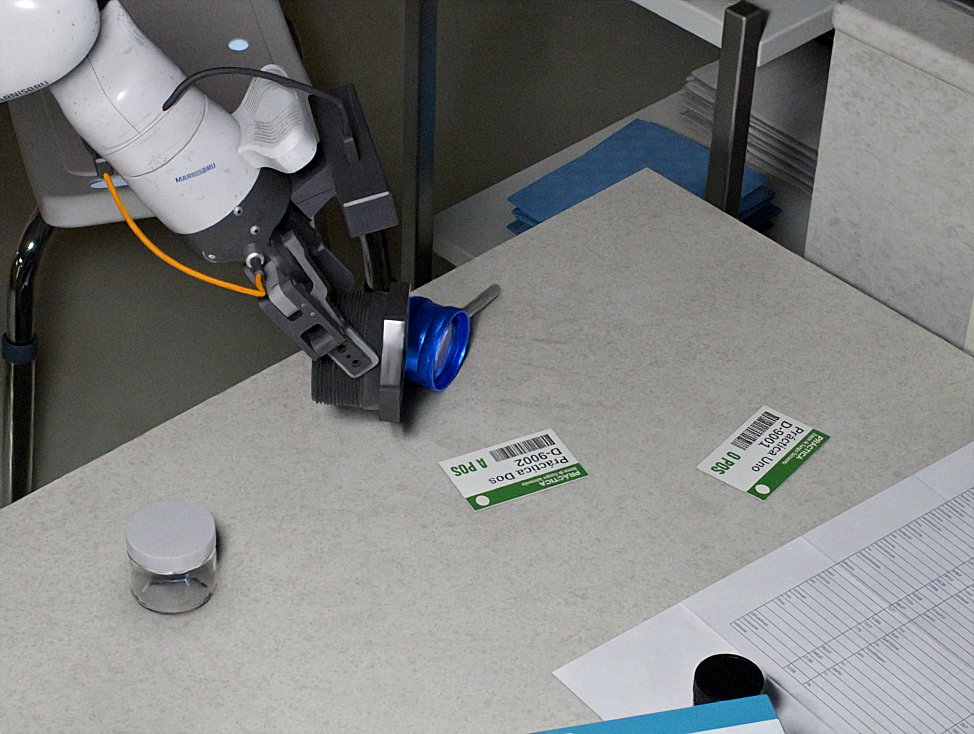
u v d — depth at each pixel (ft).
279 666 4.989
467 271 6.059
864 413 5.678
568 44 11.649
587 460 5.518
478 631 5.085
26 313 8.017
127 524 5.056
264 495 5.392
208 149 4.780
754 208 7.629
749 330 5.909
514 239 6.170
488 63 11.494
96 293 10.018
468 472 5.467
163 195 4.804
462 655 5.030
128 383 9.575
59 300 9.974
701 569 5.252
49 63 4.502
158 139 4.719
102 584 5.158
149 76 4.676
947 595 5.210
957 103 5.776
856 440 5.602
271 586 5.170
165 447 5.507
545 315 5.930
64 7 4.454
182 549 5.003
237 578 5.185
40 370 9.614
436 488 5.428
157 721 4.861
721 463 5.518
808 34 6.387
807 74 8.126
